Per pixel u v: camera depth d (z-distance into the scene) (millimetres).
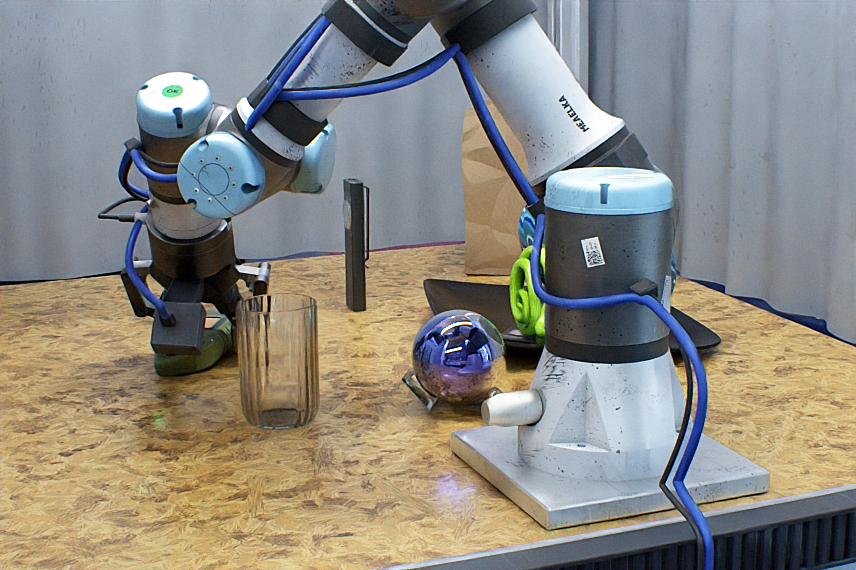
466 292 1554
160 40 1725
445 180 1902
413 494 1042
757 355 1377
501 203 1698
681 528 980
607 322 1009
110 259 1762
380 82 1061
